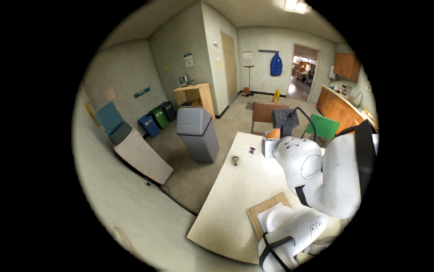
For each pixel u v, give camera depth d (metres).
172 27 0.912
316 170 0.093
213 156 1.293
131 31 0.494
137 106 1.633
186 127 0.923
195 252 0.160
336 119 1.222
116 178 0.282
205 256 0.152
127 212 0.151
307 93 3.446
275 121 0.203
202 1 0.499
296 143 0.129
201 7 0.586
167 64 1.601
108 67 0.631
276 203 0.306
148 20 0.498
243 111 2.380
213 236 0.240
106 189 0.139
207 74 1.536
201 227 0.271
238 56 2.581
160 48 1.310
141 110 1.763
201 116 0.887
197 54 1.291
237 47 2.323
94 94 0.551
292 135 1.545
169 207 0.554
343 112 0.970
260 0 0.443
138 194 0.369
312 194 0.088
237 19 1.277
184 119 0.926
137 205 0.253
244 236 0.230
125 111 1.364
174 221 0.363
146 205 0.325
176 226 0.315
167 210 0.467
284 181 0.386
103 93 0.750
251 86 3.267
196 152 1.188
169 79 1.907
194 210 0.839
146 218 0.214
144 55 1.289
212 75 1.524
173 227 0.287
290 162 0.117
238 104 2.734
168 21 0.795
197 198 0.956
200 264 0.097
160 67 1.709
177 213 0.529
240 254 0.166
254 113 0.914
